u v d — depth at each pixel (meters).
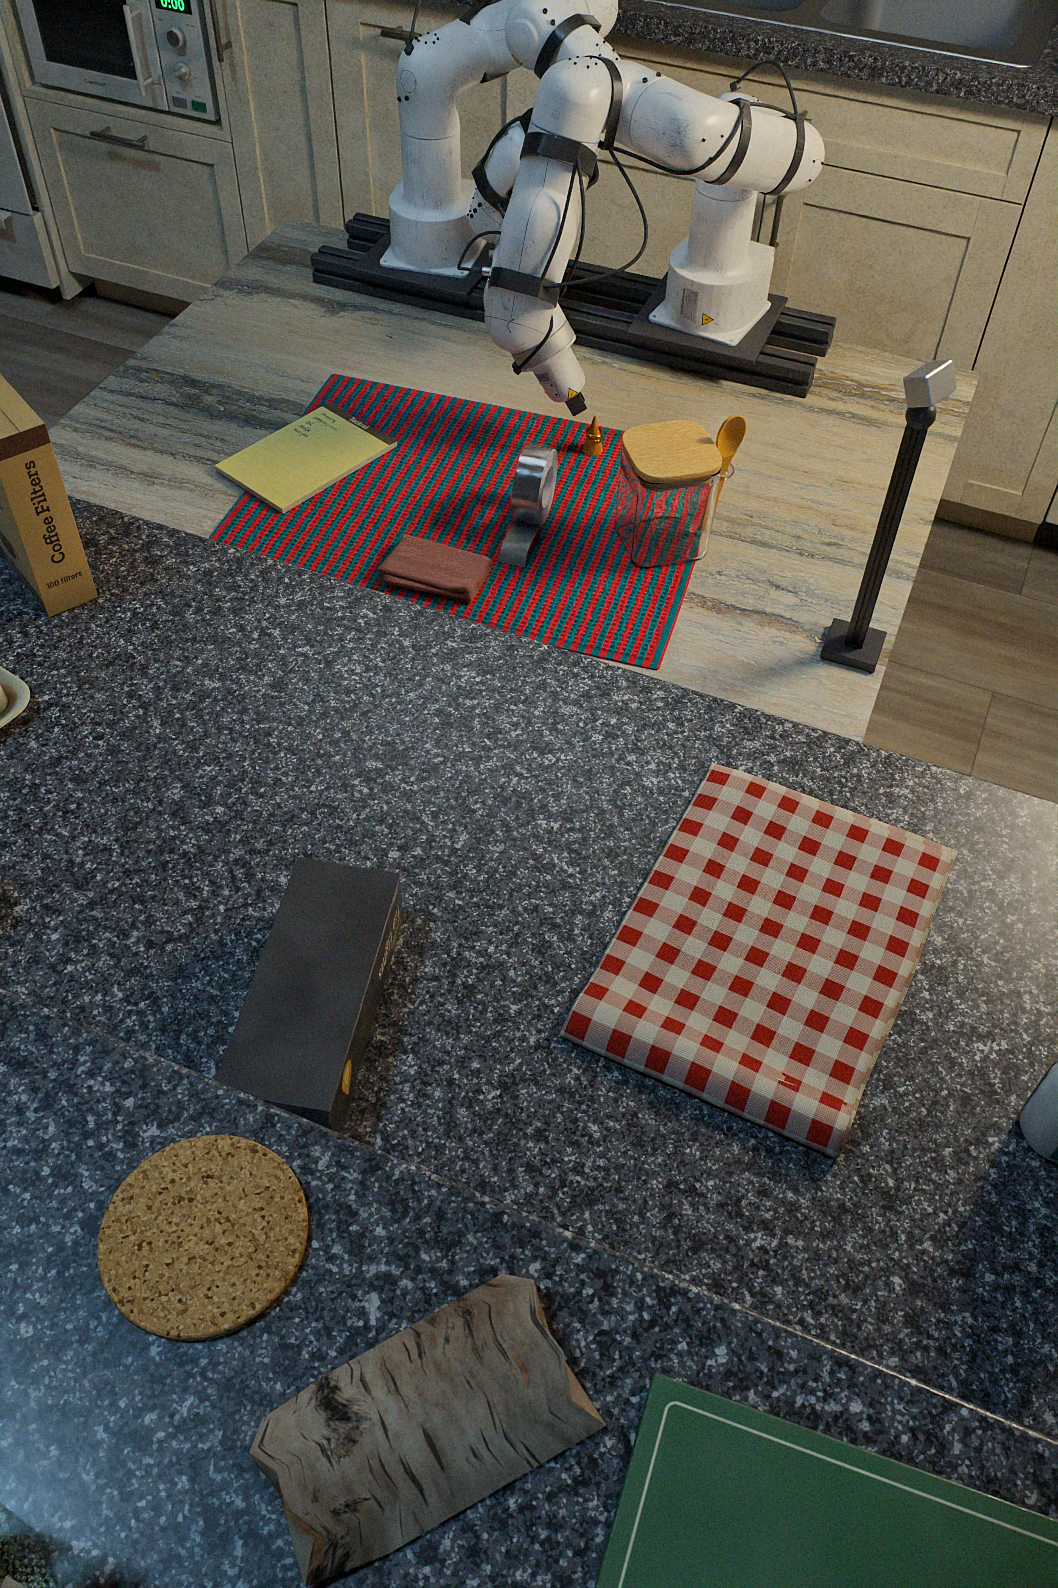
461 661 1.172
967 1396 0.774
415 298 1.844
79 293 3.302
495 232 1.678
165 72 2.701
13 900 0.991
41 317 3.240
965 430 2.543
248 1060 0.850
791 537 1.535
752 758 1.103
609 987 0.942
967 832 1.056
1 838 1.030
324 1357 0.592
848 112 2.226
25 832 1.034
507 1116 0.885
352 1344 0.595
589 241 2.588
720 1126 0.884
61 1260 0.617
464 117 2.509
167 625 1.194
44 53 2.787
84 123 2.863
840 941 0.977
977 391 2.477
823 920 0.989
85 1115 0.666
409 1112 0.885
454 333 1.811
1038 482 2.559
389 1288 0.612
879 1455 0.566
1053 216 2.205
